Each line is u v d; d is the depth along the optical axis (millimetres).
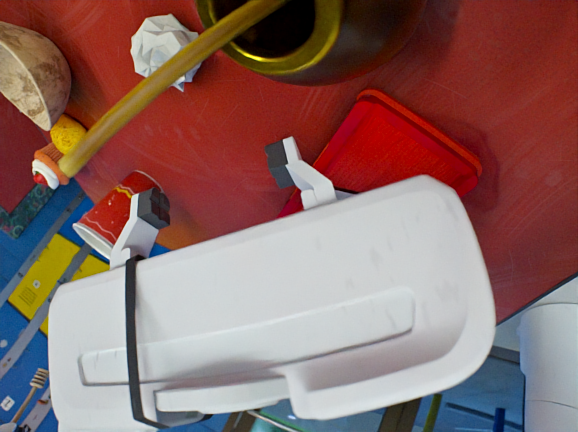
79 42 246
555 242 203
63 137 356
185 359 110
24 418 1190
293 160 144
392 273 101
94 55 254
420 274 98
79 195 2025
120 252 149
